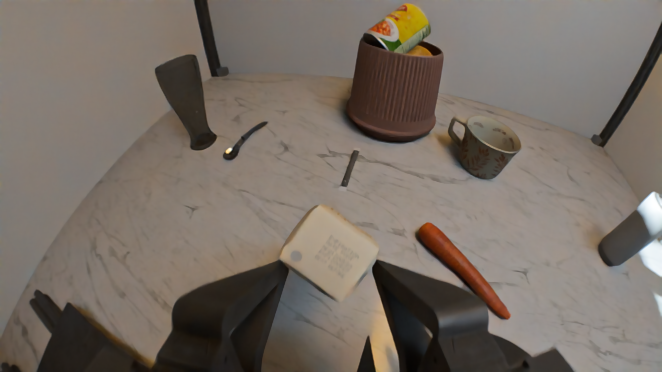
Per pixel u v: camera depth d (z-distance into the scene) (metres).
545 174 0.418
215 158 0.422
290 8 0.534
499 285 0.266
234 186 0.375
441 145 0.461
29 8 0.125
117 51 0.345
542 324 0.221
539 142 0.502
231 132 0.477
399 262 0.295
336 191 0.373
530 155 0.460
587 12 0.314
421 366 0.069
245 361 0.081
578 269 0.266
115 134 0.404
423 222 0.336
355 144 0.452
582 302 0.229
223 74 0.693
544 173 0.420
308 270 0.111
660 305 0.179
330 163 0.415
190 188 0.370
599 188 0.395
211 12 0.557
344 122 0.502
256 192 0.368
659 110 0.285
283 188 0.375
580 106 0.501
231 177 0.389
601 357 0.166
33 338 0.148
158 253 0.285
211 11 0.554
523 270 0.277
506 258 0.292
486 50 0.503
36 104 0.203
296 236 0.114
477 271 0.261
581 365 0.169
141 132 0.481
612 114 0.464
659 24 0.203
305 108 0.541
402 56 0.337
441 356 0.057
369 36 0.356
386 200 0.363
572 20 0.350
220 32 0.607
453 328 0.061
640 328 0.170
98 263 0.259
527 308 0.239
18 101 0.167
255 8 0.542
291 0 0.516
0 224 0.156
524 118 0.583
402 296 0.092
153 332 0.212
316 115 0.520
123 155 0.434
